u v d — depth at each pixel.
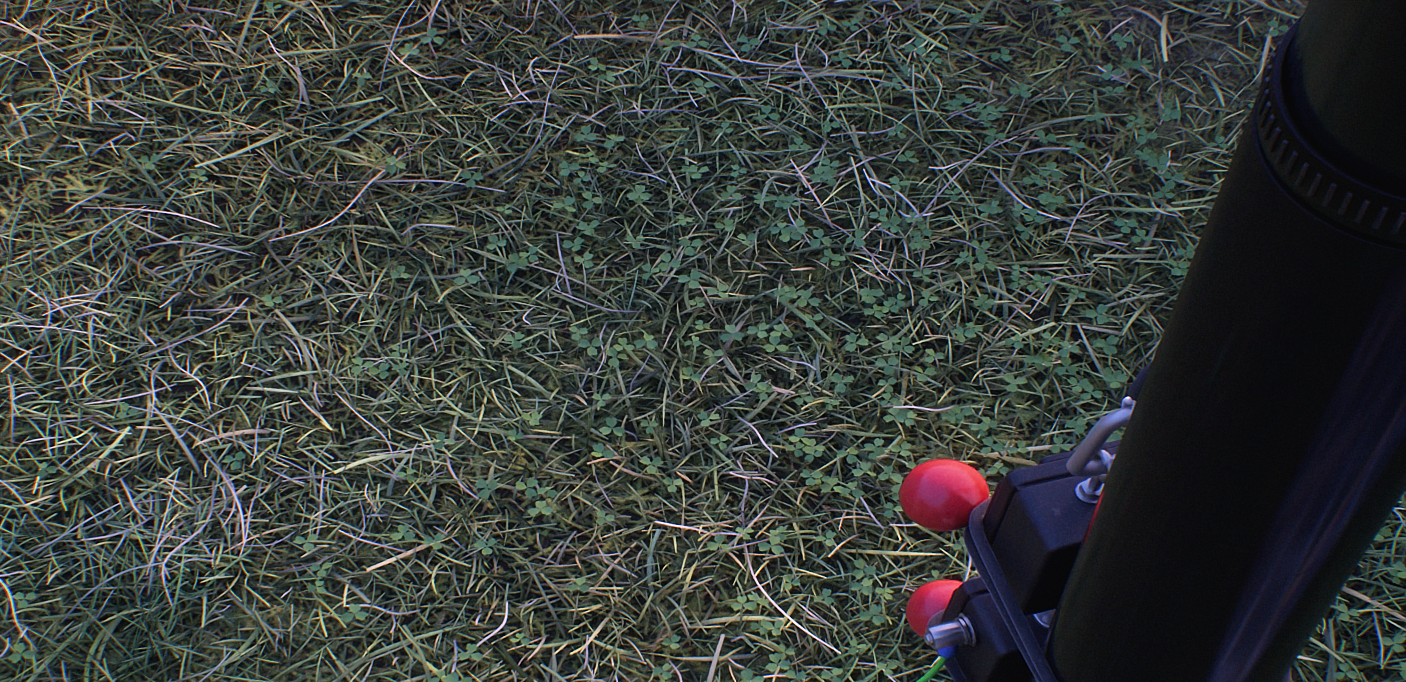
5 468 1.795
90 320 1.850
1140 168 1.931
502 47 1.975
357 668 1.726
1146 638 0.774
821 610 1.750
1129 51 1.984
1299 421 0.629
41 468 1.793
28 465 1.798
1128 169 1.930
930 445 1.813
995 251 1.893
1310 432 0.633
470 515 1.782
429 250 1.888
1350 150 0.534
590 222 1.902
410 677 1.723
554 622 1.743
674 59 1.976
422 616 1.737
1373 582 1.760
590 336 1.854
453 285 1.874
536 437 1.809
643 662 1.726
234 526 1.776
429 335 1.839
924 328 1.850
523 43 1.965
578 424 1.818
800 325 1.860
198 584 1.754
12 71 1.962
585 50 1.975
